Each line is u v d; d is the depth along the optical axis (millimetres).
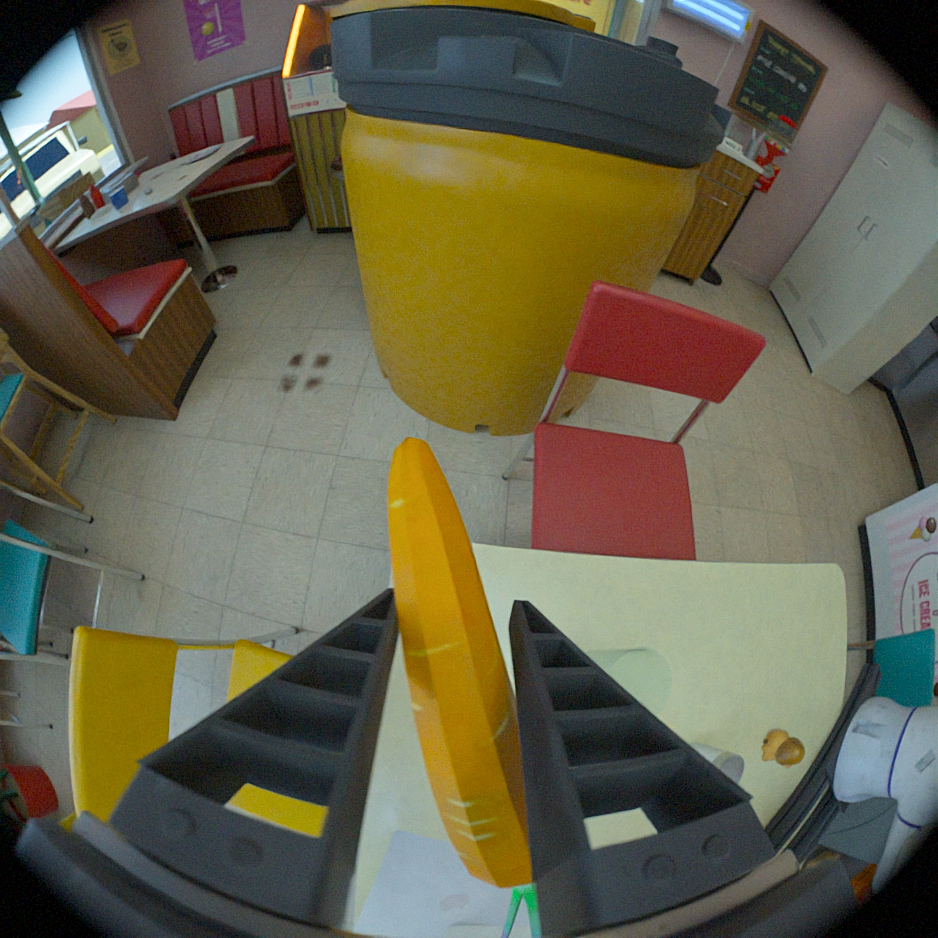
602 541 691
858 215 927
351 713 53
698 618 384
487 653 79
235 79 993
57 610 856
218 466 1195
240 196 1495
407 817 278
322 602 1047
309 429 1276
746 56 598
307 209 1592
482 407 1139
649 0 373
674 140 378
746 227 1675
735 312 1808
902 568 863
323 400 1328
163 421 1255
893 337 1084
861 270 1060
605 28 766
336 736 55
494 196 513
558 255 615
